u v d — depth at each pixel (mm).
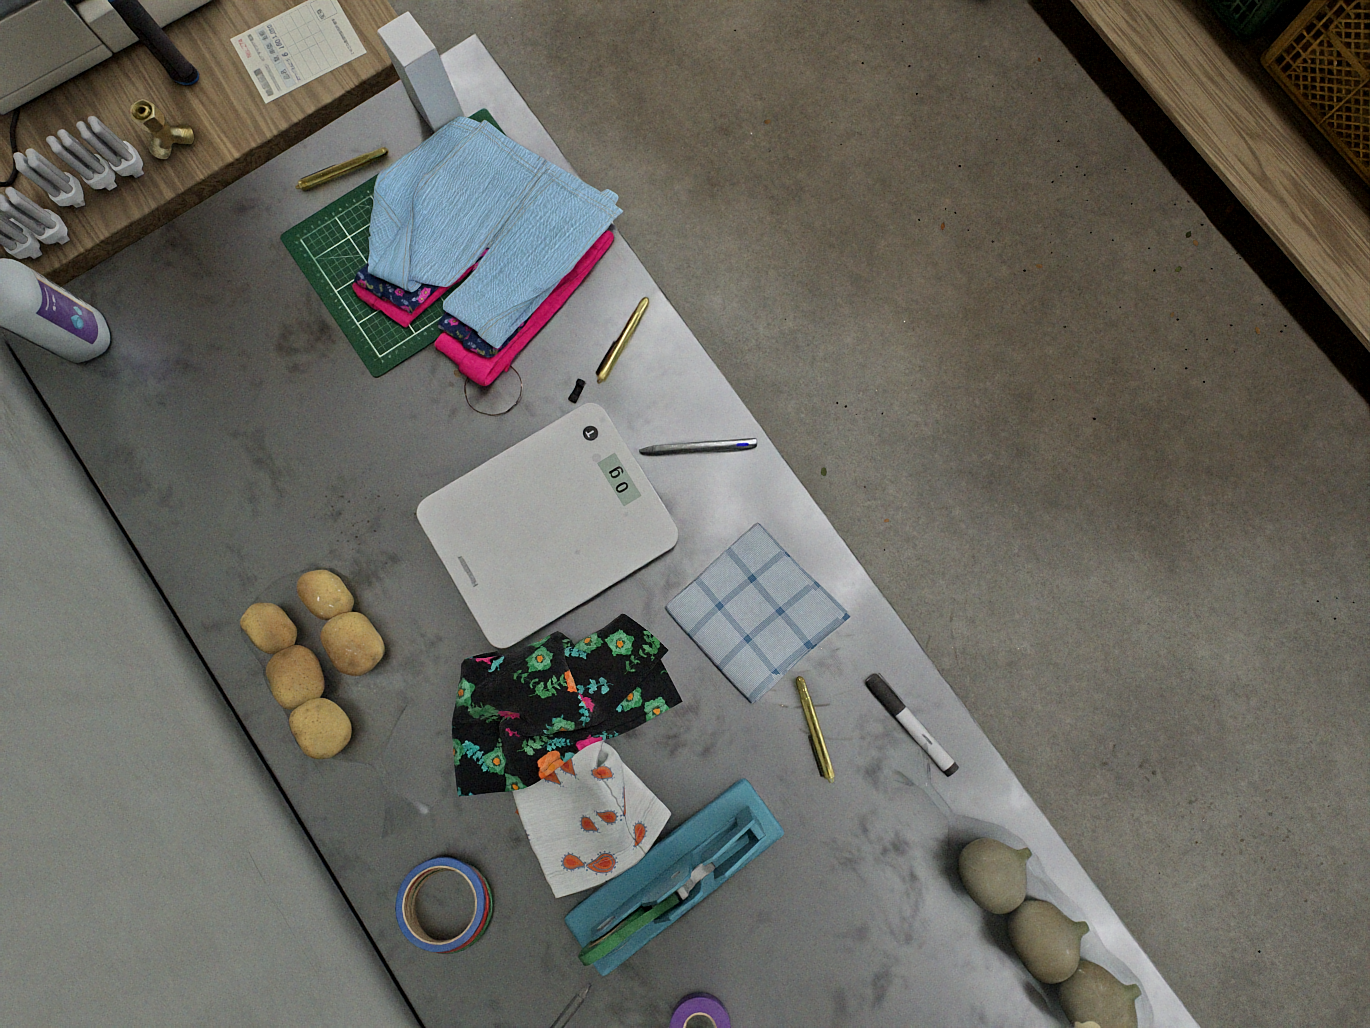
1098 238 2064
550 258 1170
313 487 1157
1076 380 2015
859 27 2149
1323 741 1894
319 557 1144
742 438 1161
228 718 1121
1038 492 1979
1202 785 1883
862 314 2043
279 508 1154
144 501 1157
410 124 1231
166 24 1305
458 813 1095
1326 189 1876
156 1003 737
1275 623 1931
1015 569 1954
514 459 1142
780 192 2089
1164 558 1954
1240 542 1958
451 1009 1062
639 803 1082
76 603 983
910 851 1083
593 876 1069
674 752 1103
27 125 1301
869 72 2132
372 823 1094
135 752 913
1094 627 1934
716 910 1075
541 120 2123
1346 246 1857
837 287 2053
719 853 924
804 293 2053
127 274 1203
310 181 1207
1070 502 1975
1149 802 1879
